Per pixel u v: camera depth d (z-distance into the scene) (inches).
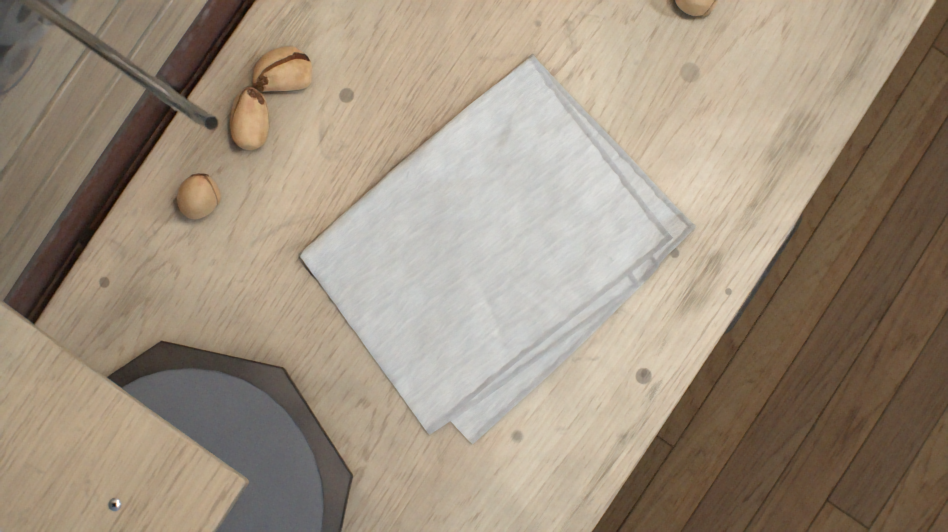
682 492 79.23
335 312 49.28
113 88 41.81
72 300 49.34
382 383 49.09
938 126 80.76
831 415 79.53
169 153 49.72
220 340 49.22
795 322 79.93
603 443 48.91
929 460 79.32
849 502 79.14
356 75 49.91
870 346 79.82
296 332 49.23
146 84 24.47
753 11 50.04
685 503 79.18
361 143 49.72
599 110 49.78
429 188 49.41
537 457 48.88
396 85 49.87
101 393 37.56
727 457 79.37
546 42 49.97
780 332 79.89
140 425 37.49
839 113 49.75
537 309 49.08
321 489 48.14
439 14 50.06
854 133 80.74
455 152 49.44
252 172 49.66
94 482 37.38
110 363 49.17
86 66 39.05
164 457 37.42
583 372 49.10
